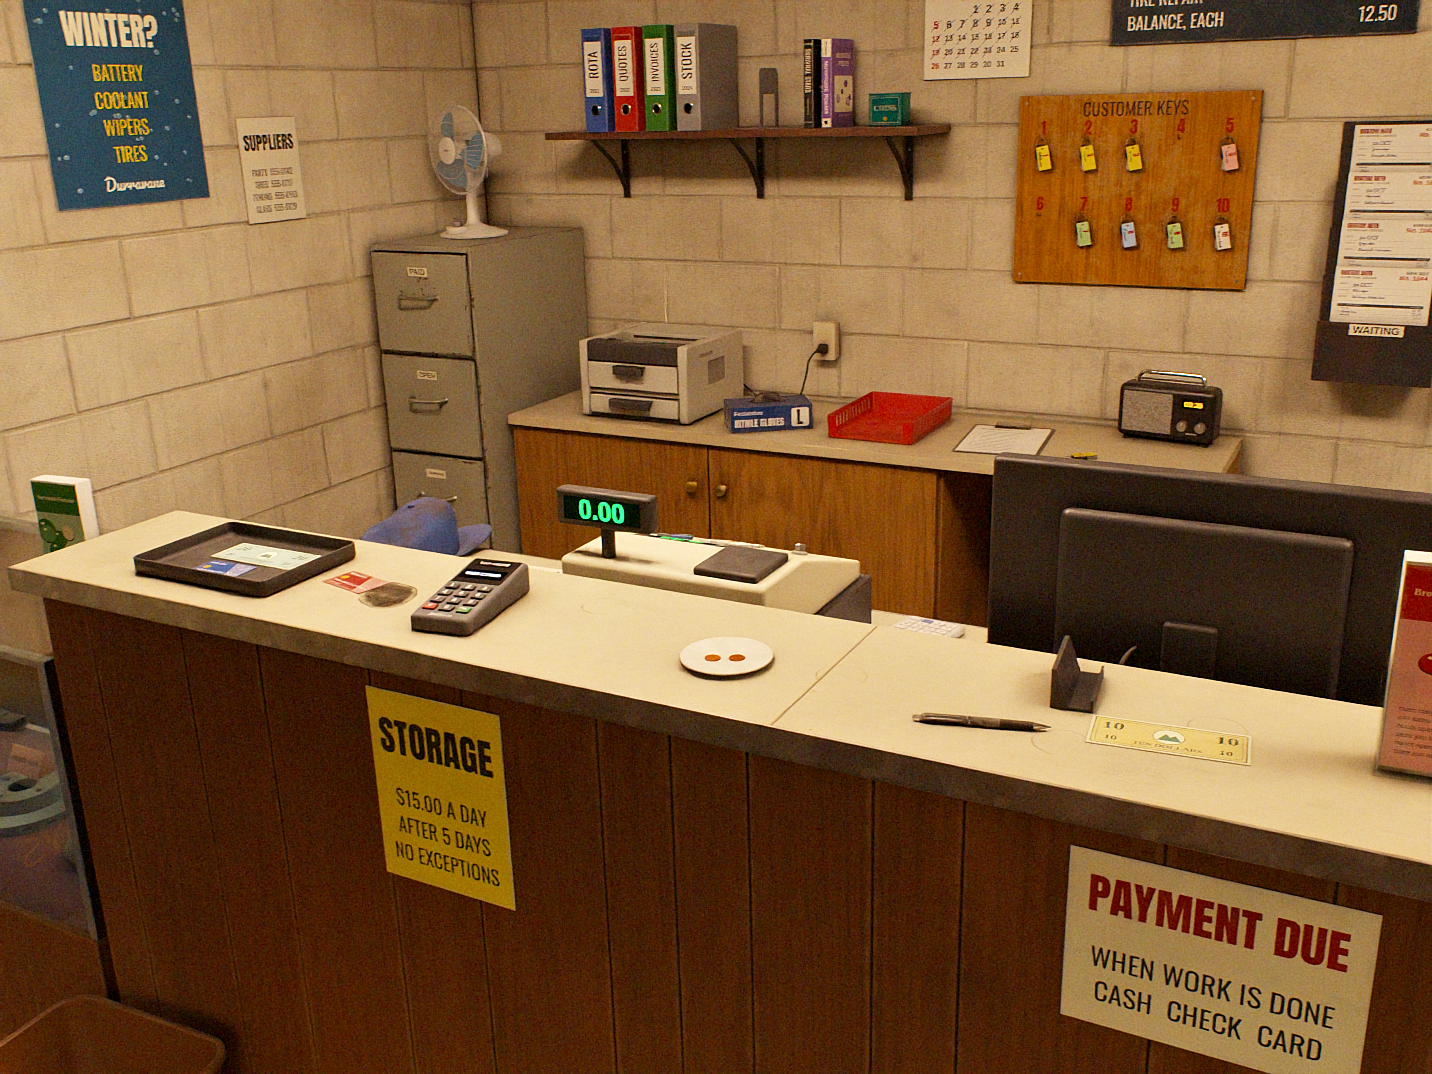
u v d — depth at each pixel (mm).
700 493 3910
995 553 1665
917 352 4006
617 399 3987
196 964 2111
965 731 1381
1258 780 1267
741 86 4028
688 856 1566
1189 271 3563
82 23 3164
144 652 1945
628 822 1595
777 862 1507
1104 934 1336
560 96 4330
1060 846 1333
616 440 3997
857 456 3615
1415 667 1235
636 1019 1684
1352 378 3316
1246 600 1513
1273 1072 1293
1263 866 1240
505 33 4358
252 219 3687
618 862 1622
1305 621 1489
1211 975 1294
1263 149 3412
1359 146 3299
